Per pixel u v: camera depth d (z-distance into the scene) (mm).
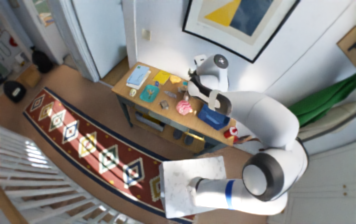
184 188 727
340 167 560
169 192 701
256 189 183
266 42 495
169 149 1483
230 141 786
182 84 963
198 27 608
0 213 438
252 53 589
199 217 1119
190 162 821
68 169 1120
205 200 397
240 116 303
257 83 738
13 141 746
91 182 1121
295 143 209
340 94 338
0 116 1097
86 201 866
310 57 414
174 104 858
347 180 445
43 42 1389
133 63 1077
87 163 1210
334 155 671
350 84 277
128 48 939
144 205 1112
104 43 1495
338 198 451
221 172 812
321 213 527
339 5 168
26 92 1442
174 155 1455
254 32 492
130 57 1023
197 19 570
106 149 1340
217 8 479
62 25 934
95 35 1266
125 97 831
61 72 1784
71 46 1216
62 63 1882
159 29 718
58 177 931
